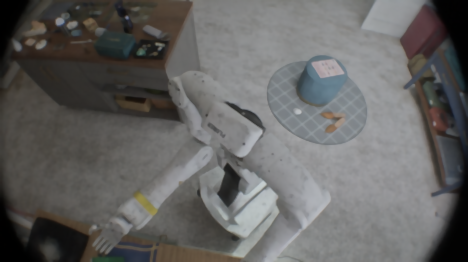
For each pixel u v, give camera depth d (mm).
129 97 2185
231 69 2557
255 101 2336
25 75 2486
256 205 1448
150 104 2098
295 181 443
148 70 1435
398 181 1923
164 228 1697
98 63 1433
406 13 2650
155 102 2029
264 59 2653
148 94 1793
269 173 464
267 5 3256
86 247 838
